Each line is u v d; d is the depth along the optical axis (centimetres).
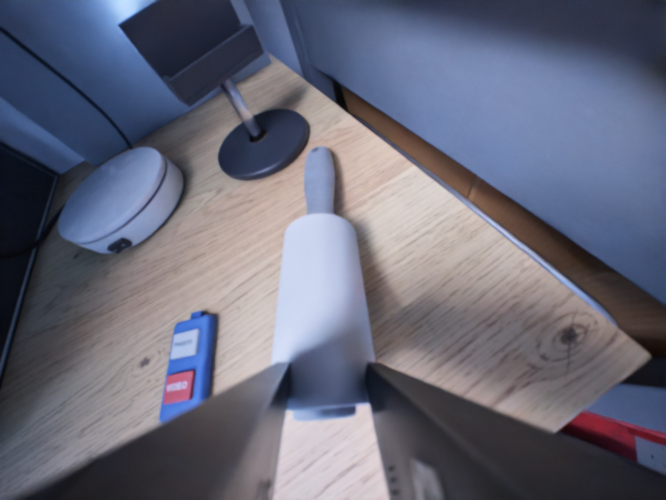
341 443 12.2
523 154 16.1
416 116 23.8
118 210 21.8
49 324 22.0
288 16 35.3
